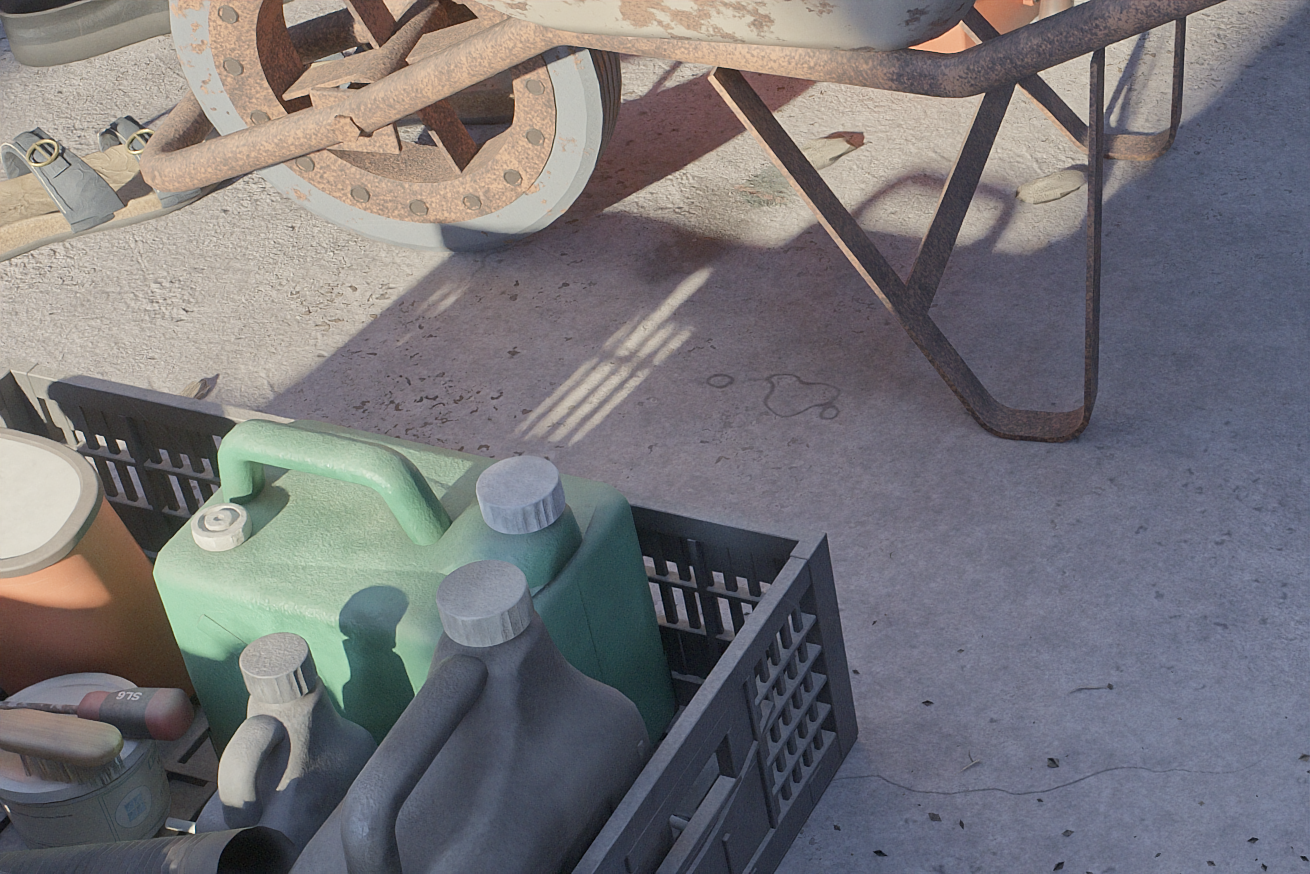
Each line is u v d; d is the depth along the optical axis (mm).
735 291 2200
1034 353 2130
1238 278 2198
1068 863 1732
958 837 1751
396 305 2196
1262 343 2133
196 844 1464
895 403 2087
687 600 1773
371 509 1679
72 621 1722
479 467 1709
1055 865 1730
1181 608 1907
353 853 1414
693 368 2126
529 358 2140
